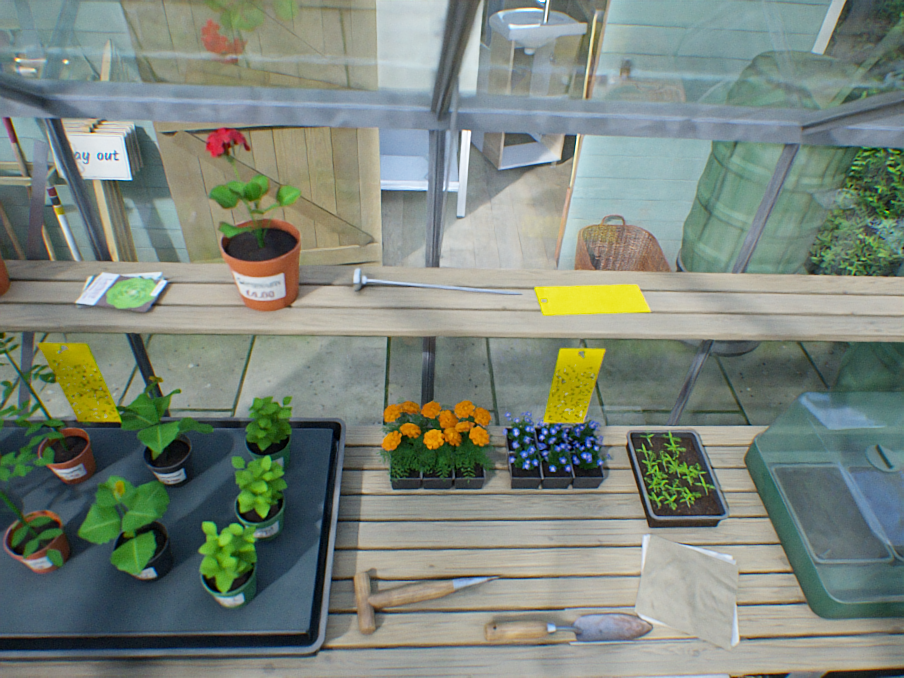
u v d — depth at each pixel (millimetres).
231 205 1022
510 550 1306
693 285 1233
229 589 1079
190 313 1092
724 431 1572
